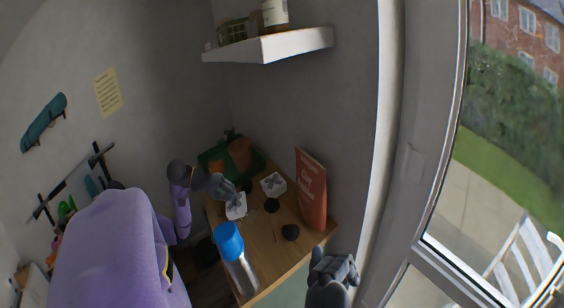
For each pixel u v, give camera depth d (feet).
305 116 1.947
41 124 1.284
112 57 2.628
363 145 1.365
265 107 2.777
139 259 0.818
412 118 1.346
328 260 0.685
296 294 2.161
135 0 2.545
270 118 2.745
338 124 1.548
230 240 1.214
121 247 0.805
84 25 1.857
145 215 1.211
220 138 4.942
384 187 1.709
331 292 0.522
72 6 1.417
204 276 4.523
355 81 1.236
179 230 2.012
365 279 2.662
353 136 1.434
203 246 5.129
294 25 1.588
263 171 3.024
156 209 4.312
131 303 0.591
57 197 2.110
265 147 3.329
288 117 2.270
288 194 2.537
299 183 2.032
